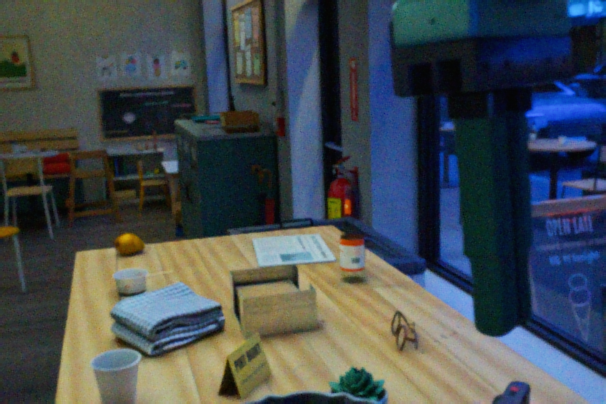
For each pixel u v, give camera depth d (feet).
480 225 0.961
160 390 3.664
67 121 25.632
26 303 15.445
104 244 20.349
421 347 4.079
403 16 0.895
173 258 6.160
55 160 25.266
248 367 3.638
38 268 18.141
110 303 5.047
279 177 15.886
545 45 0.956
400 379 3.684
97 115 25.892
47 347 12.949
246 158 15.679
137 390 3.674
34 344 13.115
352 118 10.753
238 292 4.676
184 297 4.537
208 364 3.959
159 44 26.074
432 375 3.716
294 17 14.219
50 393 11.102
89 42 25.373
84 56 25.408
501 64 0.873
